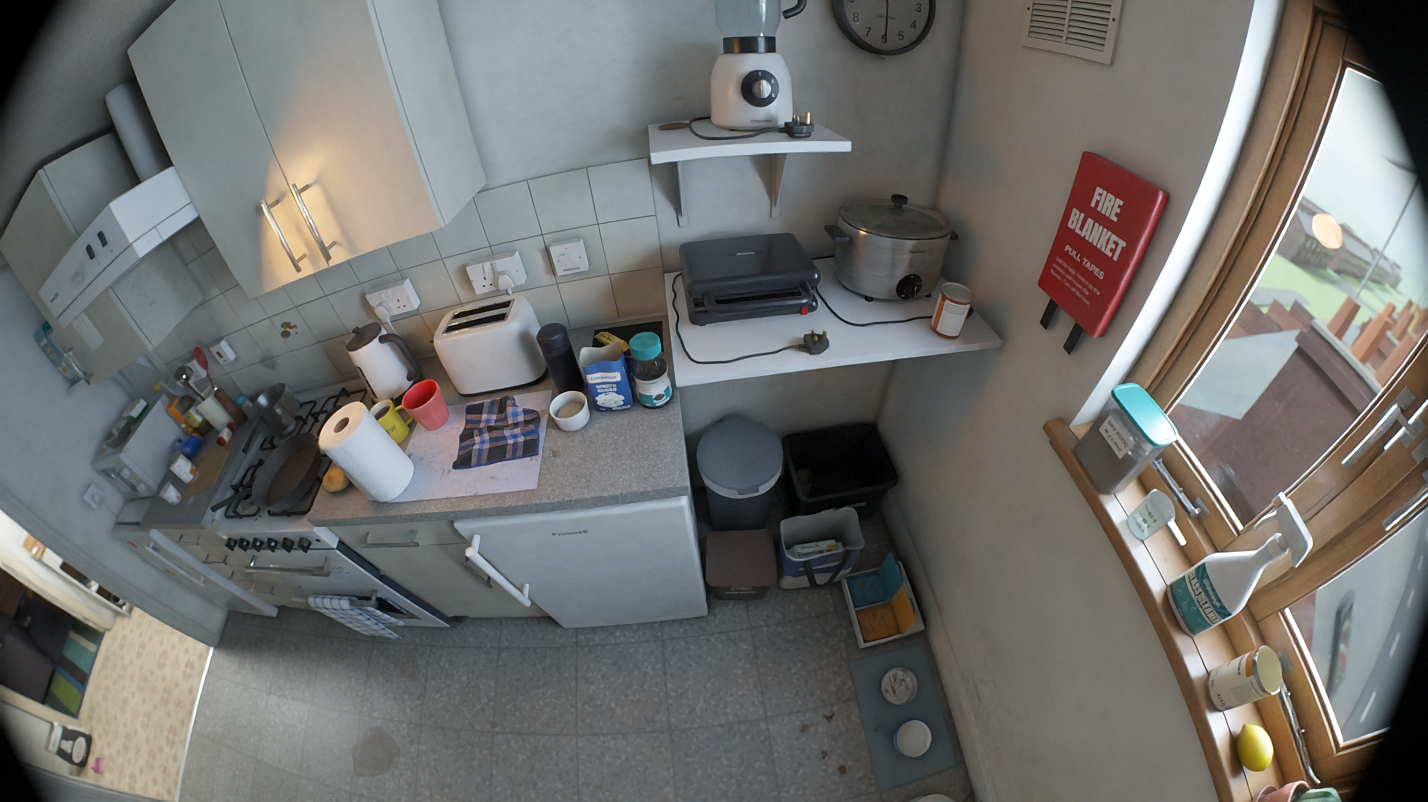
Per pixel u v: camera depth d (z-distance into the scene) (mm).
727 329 943
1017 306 806
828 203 1037
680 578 1167
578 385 1009
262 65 373
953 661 1157
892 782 1013
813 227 1086
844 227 924
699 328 954
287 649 1349
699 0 662
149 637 1217
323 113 475
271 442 1045
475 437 939
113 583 787
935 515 1294
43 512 499
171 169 406
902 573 1340
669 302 1039
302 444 990
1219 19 169
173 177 416
